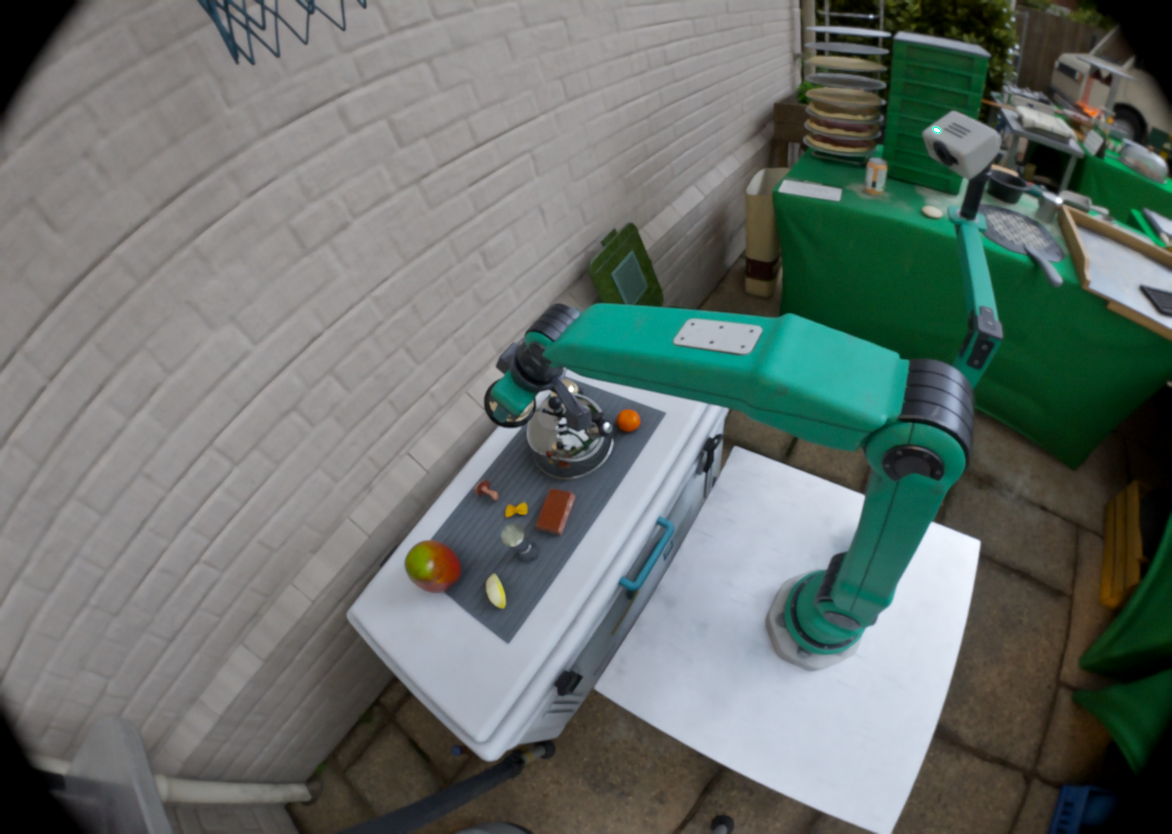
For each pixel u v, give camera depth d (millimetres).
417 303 904
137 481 516
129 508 509
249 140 493
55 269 318
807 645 542
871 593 367
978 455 1223
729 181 1818
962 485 1180
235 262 563
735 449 896
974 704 771
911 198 1064
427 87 691
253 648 778
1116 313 647
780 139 1956
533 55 835
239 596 746
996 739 683
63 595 403
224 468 659
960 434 201
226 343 597
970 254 417
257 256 590
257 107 475
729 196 1872
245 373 646
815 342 272
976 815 577
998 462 1180
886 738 482
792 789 478
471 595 789
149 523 549
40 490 360
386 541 1014
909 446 221
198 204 472
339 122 600
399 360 925
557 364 431
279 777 887
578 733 1027
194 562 640
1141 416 1022
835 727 521
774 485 823
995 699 753
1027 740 638
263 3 232
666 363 317
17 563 324
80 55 218
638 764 942
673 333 332
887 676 544
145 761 143
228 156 478
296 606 849
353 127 623
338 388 823
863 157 1304
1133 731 360
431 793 955
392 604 809
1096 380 803
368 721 1123
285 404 732
